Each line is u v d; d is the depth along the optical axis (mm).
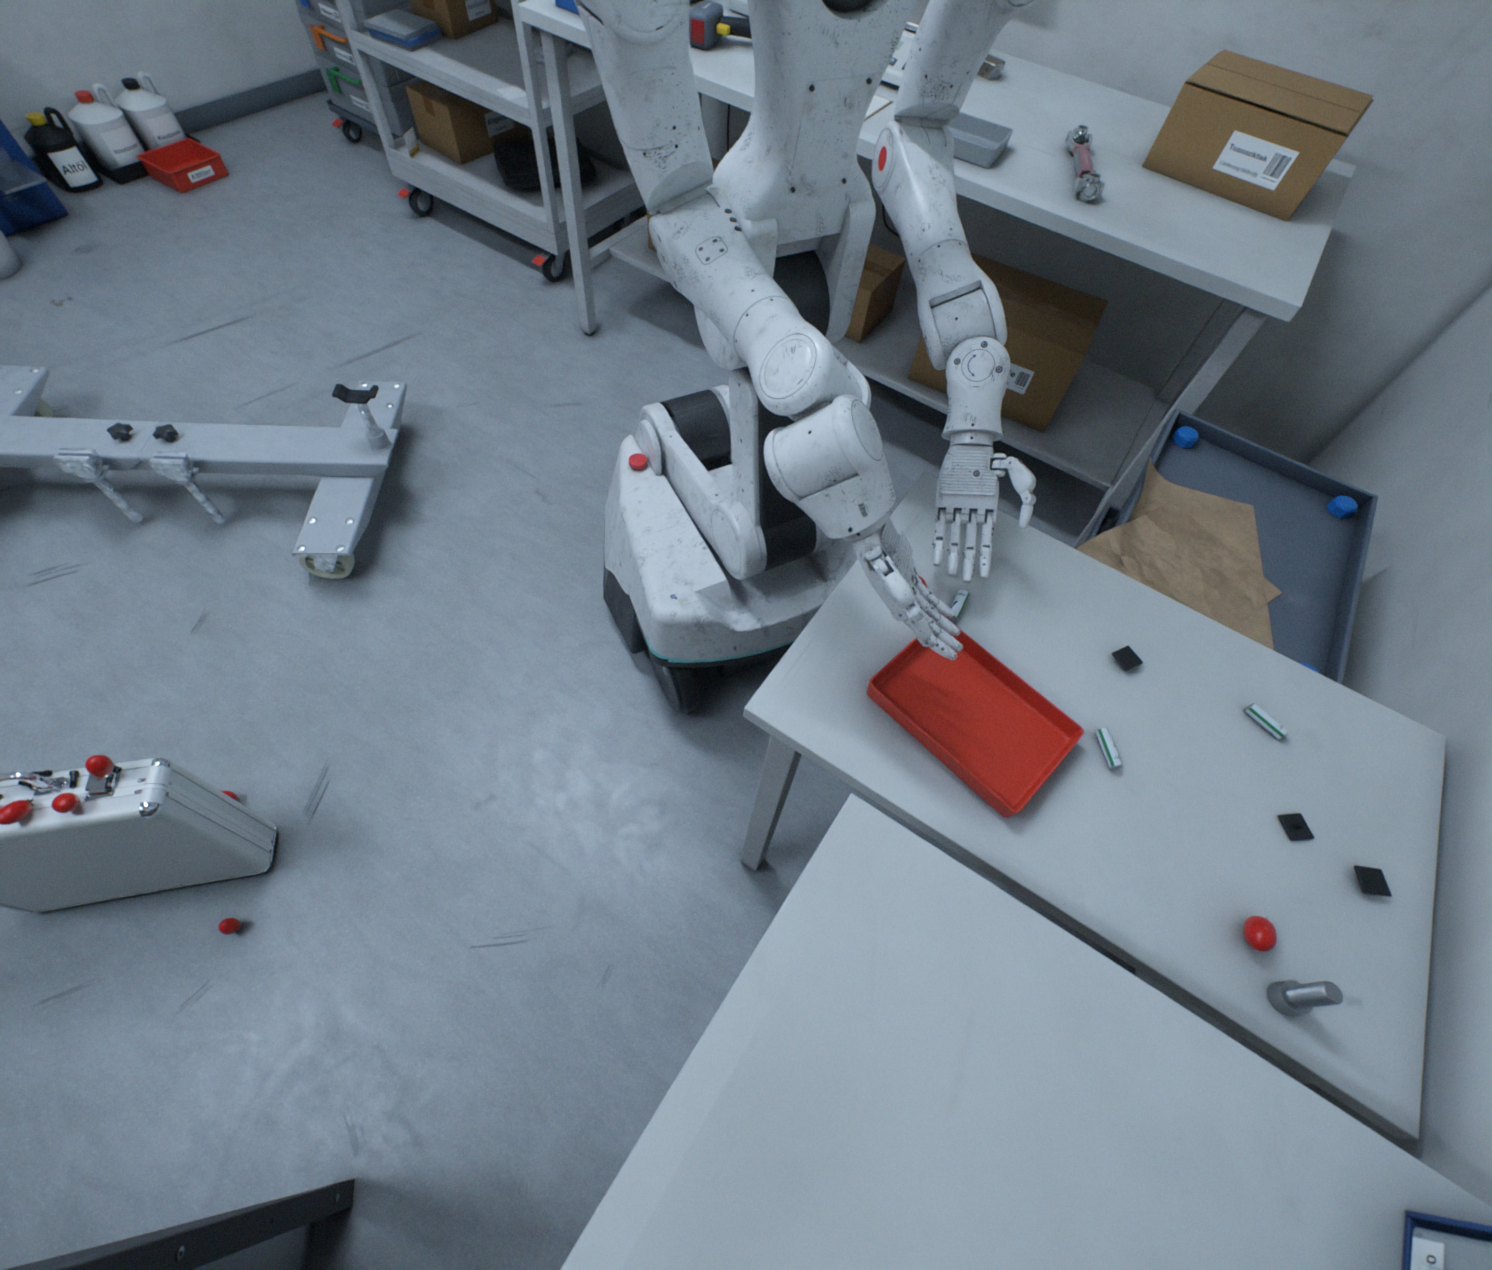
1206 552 1138
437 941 1313
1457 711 938
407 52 2184
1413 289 1674
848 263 960
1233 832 801
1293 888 771
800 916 538
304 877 1352
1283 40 1520
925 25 855
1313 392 1923
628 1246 426
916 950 532
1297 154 1288
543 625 1708
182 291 2270
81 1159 1107
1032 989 525
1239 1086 502
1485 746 863
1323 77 1525
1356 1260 456
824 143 808
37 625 1589
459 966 1294
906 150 950
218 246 2417
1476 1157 624
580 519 1898
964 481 905
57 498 1784
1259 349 1924
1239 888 766
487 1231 1100
